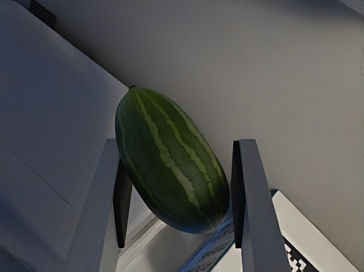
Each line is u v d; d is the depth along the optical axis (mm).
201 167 172
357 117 237
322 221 302
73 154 290
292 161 287
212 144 325
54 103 309
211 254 313
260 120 283
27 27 342
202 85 296
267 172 307
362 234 286
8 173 272
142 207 281
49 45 336
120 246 178
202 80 293
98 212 160
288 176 297
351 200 275
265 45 247
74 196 275
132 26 303
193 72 294
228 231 331
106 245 153
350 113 239
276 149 289
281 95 261
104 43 332
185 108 320
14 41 331
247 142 190
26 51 328
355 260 304
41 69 322
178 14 272
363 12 153
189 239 330
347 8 205
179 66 299
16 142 285
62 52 335
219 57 273
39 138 291
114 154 185
